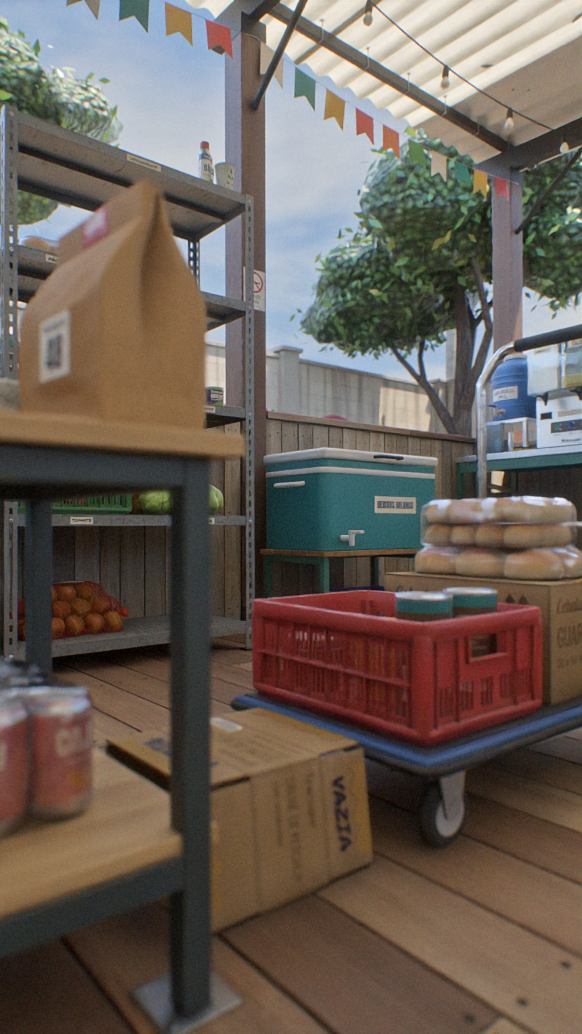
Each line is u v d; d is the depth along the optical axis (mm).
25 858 594
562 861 929
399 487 2934
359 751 924
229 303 2477
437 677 927
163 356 655
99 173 2364
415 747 925
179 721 641
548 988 674
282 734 968
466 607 1058
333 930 772
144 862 612
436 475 3944
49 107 7736
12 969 705
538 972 698
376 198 7045
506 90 3983
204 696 647
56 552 2544
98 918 579
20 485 961
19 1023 629
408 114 4230
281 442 3229
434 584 1314
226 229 3175
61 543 2556
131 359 621
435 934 764
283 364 8994
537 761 1322
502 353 1618
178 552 644
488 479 4266
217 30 2975
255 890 795
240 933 766
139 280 635
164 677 2068
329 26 3481
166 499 2327
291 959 720
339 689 1047
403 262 7585
